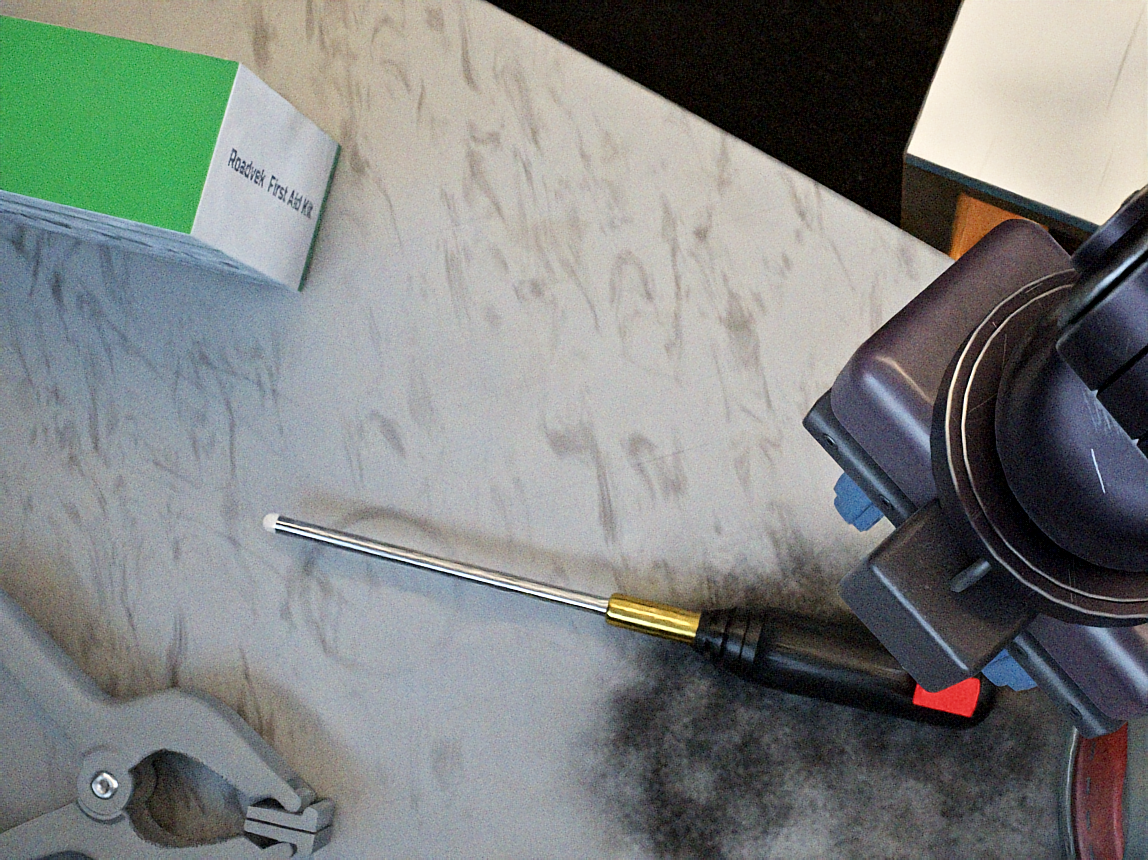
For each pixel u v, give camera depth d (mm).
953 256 1111
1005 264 384
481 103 743
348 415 740
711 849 705
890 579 378
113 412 755
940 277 387
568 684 718
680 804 708
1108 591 356
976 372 365
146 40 766
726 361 720
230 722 711
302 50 756
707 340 721
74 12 773
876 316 713
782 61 1617
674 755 710
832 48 1612
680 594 715
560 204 735
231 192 648
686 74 1629
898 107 1599
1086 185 846
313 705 733
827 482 710
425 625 729
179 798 738
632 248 729
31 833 710
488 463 731
